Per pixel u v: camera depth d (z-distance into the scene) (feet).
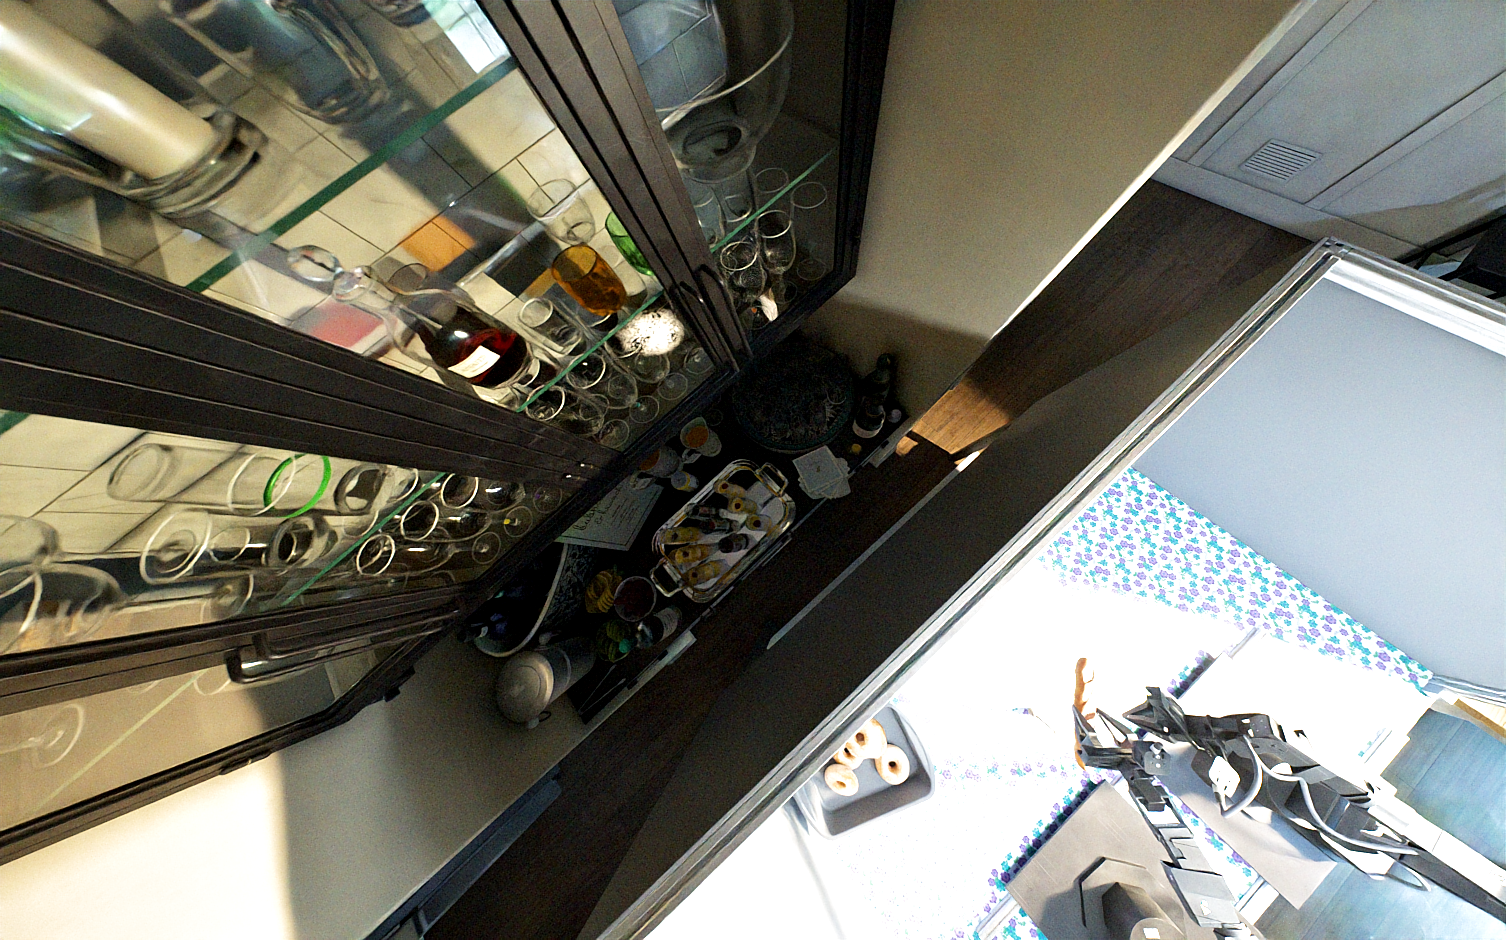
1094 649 3.181
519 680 2.890
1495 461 1.788
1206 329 1.825
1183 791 2.762
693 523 3.784
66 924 1.275
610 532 3.588
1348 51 5.123
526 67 0.771
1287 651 2.976
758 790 1.376
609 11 0.797
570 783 5.830
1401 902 4.133
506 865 5.625
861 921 2.706
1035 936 2.711
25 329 0.587
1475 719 3.057
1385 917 4.118
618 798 5.662
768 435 3.938
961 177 1.536
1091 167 1.199
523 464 1.639
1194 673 3.026
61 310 0.596
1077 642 3.216
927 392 3.132
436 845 2.083
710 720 2.886
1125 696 3.051
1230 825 2.669
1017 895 2.733
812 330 3.964
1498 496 1.866
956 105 1.350
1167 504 3.430
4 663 0.887
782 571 6.311
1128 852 2.709
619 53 0.859
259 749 1.795
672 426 2.338
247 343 0.769
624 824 5.544
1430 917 4.068
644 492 3.787
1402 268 1.580
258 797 1.764
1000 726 3.122
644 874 1.457
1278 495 2.702
